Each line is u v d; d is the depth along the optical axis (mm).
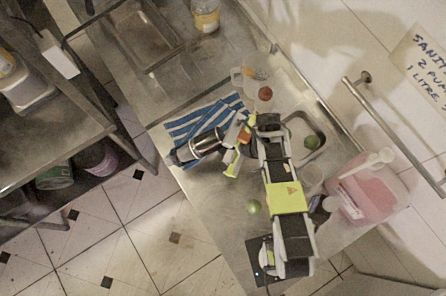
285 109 1136
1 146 1155
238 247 1010
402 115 771
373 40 719
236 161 861
